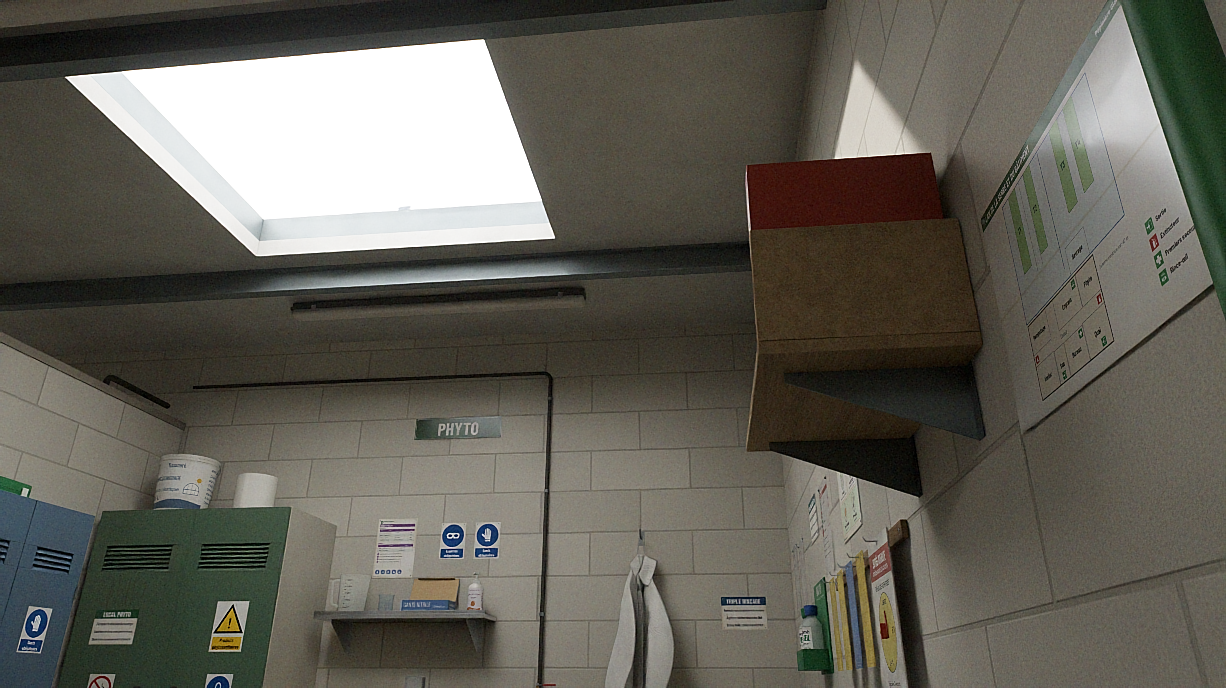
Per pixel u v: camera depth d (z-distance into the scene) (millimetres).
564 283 3912
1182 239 619
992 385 1048
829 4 2118
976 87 1058
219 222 3407
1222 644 597
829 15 2126
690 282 3898
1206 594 613
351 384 4475
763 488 3974
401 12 2316
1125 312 707
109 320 4324
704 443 4100
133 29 2391
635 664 3677
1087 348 780
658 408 4204
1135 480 708
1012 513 998
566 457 4159
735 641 3711
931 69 1251
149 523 3754
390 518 4142
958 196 1149
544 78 2595
